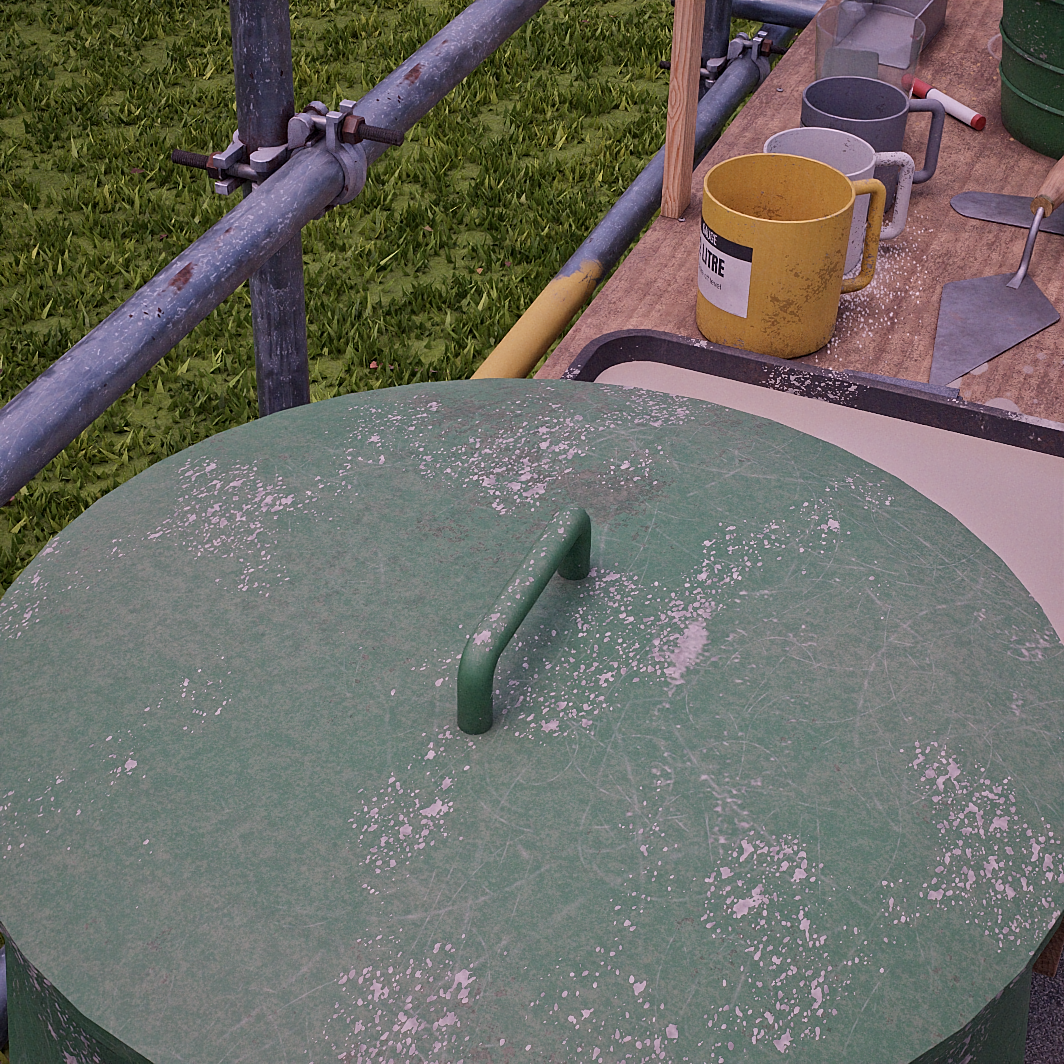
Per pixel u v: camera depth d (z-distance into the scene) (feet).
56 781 2.808
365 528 3.256
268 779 2.782
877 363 6.078
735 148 7.263
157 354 4.611
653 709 2.903
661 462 3.437
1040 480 5.443
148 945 2.579
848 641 3.054
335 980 2.515
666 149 6.671
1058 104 7.097
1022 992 2.986
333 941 2.554
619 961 2.537
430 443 3.472
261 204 5.038
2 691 2.988
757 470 3.429
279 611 3.078
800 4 9.430
